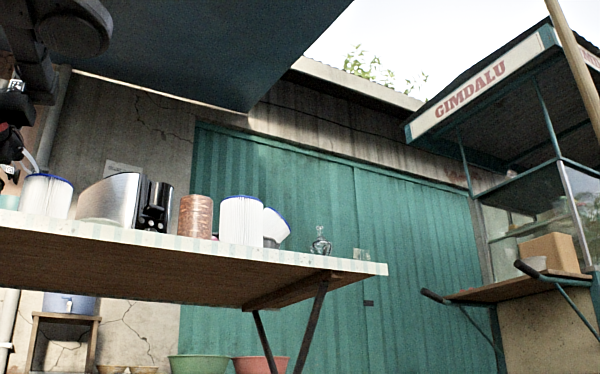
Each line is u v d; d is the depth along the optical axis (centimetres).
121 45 249.5
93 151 271.8
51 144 254.7
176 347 252.0
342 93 393.5
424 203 418.7
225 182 318.2
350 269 103.8
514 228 238.9
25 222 73.2
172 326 255.6
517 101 282.0
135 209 97.8
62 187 92.2
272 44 251.6
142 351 242.0
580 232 199.1
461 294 208.9
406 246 385.6
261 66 273.8
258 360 231.5
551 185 244.3
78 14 66.2
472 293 204.2
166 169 292.2
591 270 189.2
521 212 279.5
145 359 241.1
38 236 79.7
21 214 73.3
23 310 220.1
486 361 379.3
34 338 194.3
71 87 280.1
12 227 75.0
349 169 386.9
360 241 358.5
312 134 369.8
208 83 292.5
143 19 223.6
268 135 348.6
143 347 243.1
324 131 378.1
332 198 364.3
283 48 256.6
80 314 207.9
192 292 128.1
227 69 274.4
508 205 271.2
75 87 281.5
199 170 312.5
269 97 362.0
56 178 91.2
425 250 395.1
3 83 82.7
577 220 201.5
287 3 216.0
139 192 99.8
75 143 267.8
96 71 285.2
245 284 119.1
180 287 121.6
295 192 347.9
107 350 233.2
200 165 314.7
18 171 101.9
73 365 222.1
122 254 91.1
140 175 101.4
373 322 337.6
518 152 341.5
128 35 238.7
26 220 73.4
